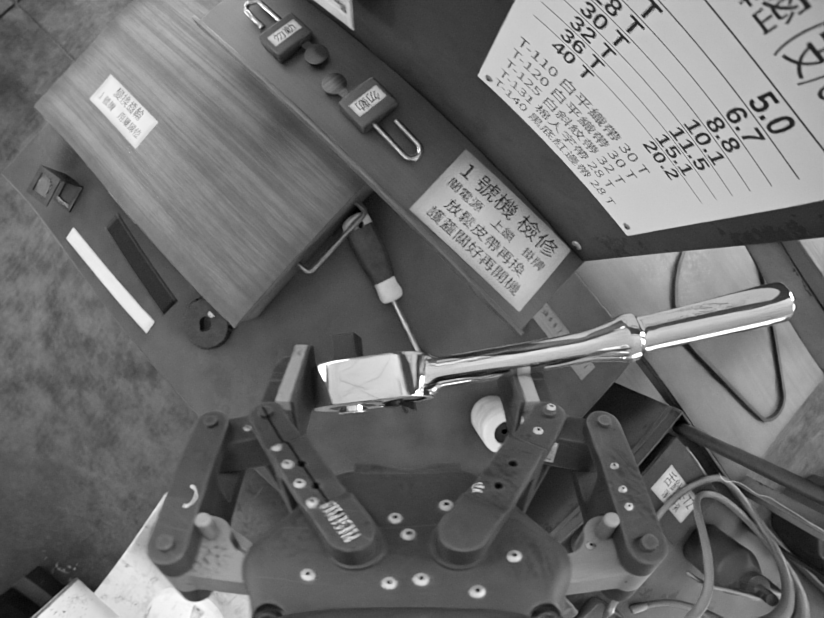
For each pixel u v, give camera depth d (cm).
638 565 8.6
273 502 110.4
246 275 42.5
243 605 61.4
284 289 49.3
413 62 31.7
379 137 36.0
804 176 12.2
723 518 55.7
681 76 13.6
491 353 15.5
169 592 58.9
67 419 128.6
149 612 56.1
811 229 13.5
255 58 34.8
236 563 9.4
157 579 60.2
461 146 36.5
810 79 10.2
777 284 13.3
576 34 16.4
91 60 39.7
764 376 57.5
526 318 37.6
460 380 15.6
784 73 10.5
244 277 42.5
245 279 42.5
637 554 8.7
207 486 10.9
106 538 131.5
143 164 41.0
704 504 52.3
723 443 42.9
